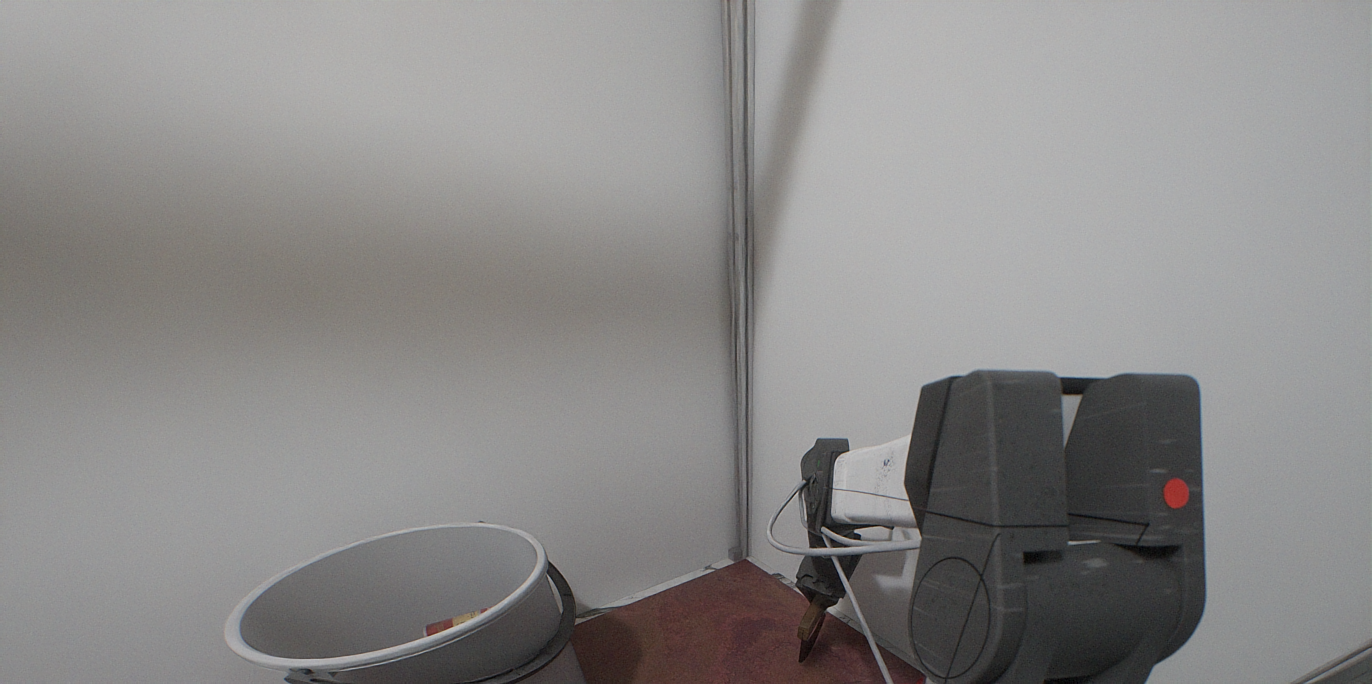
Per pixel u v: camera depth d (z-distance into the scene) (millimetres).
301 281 338
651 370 563
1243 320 270
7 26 228
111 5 240
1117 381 135
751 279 555
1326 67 213
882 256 420
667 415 617
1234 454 301
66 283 278
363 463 428
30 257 266
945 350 416
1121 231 292
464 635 325
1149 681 416
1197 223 266
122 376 311
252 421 364
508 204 388
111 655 392
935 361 428
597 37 364
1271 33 220
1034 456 122
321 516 431
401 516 476
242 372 346
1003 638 125
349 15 287
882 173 386
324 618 401
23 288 270
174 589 393
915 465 162
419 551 462
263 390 358
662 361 566
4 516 313
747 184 487
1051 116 291
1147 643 136
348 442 412
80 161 259
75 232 270
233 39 267
